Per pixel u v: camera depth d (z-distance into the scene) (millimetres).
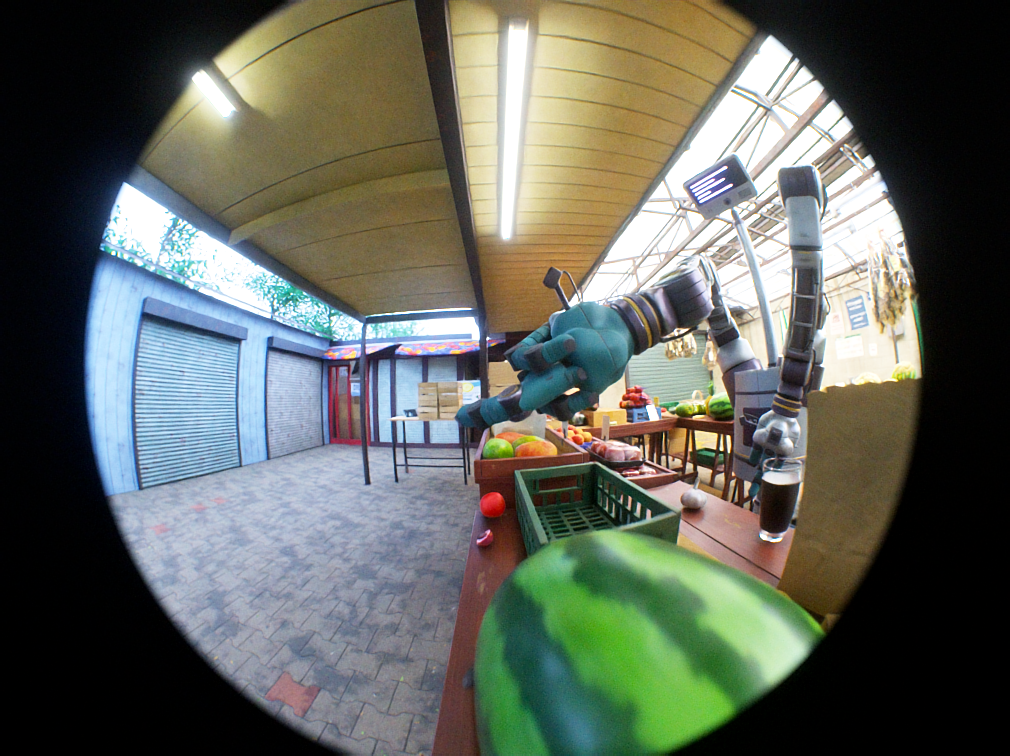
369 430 5267
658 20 250
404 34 340
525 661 69
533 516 314
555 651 67
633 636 58
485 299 2820
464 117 714
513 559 362
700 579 75
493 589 284
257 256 1222
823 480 122
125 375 820
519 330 4420
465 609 241
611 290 4350
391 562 1336
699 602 60
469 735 69
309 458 3676
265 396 3276
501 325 4000
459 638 189
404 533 1758
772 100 468
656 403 2166
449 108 599
